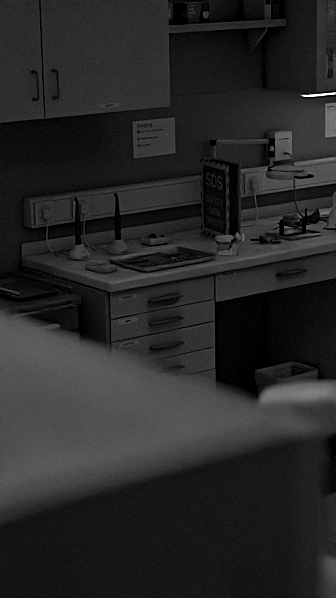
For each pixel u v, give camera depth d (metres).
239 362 6.357
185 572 0.613
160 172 5.938
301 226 6.092
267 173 5.734
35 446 0.627
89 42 5.231
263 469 0.629
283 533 0.643
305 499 0.652
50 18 5.117
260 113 6.202
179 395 0.695
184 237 5.911
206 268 5.380
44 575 0.569
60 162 5.641
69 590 0.577
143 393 0.699
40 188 5.607
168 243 5.796
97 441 0.632
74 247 5.523
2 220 5.530
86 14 5.203
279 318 6.340
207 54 5.978
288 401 1.268
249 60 6.116
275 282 5.627
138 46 5.362
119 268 5.356
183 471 0.602
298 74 5.997
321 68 5.919
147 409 0.675
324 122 6.431
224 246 5.541
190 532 0.610
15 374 0.736
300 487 0.649
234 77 6.084
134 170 5.858
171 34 5.852
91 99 5.278
